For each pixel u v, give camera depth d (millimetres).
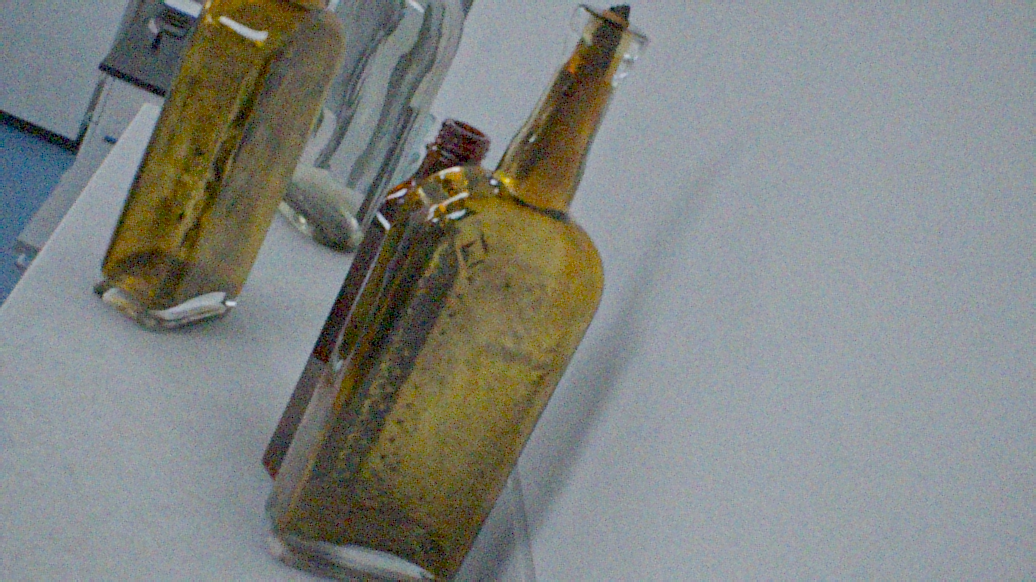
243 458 580
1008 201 325
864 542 325
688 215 535
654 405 489
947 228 347
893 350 348
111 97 4344
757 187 479
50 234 2778
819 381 379
